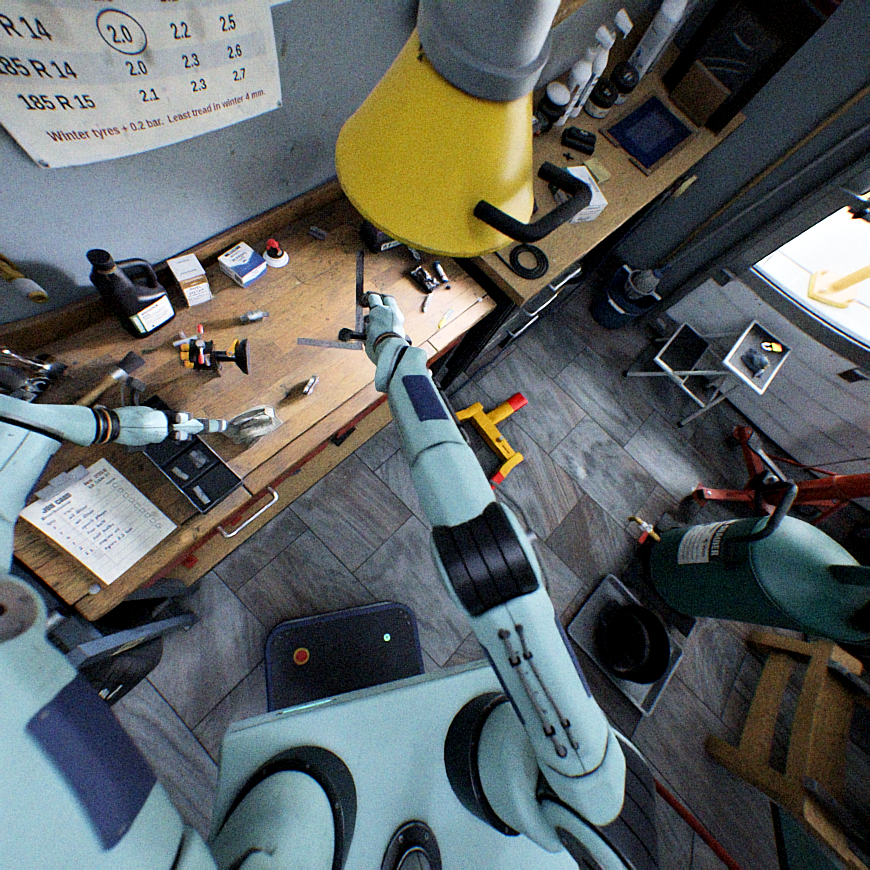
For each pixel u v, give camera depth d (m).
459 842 0.712
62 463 0.902
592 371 2.420
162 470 0.939
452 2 0.457
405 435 0.578
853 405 2.208
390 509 1.895
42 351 0.963
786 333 2.161
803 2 1.596
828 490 1.982
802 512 2.434
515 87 0.493
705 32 1.696
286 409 1.052
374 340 0.805
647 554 2.134
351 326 1.170
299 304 1.153
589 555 2.057
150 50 0.742
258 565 1.700
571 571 2.009
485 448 2.105
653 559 1.913
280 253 1.146
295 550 1.750
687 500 2.277
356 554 1.801
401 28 1.033
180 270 0.989
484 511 0.475
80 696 0.436
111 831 0.426
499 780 0.655
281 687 1.367
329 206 1.281
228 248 1.120
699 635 2.062
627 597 2.013
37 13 0.676
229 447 0.992
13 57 0.684
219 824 0.653
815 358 2.160
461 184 0.559
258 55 0.838
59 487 0.878
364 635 1.473
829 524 2.467
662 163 1.658
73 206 0.817
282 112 0.953
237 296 1.117
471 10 0.450
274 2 0.821
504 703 0.749
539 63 0.499
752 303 2.169
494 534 0.449
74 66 0.709
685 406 2.506
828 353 2.122
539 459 2.158
